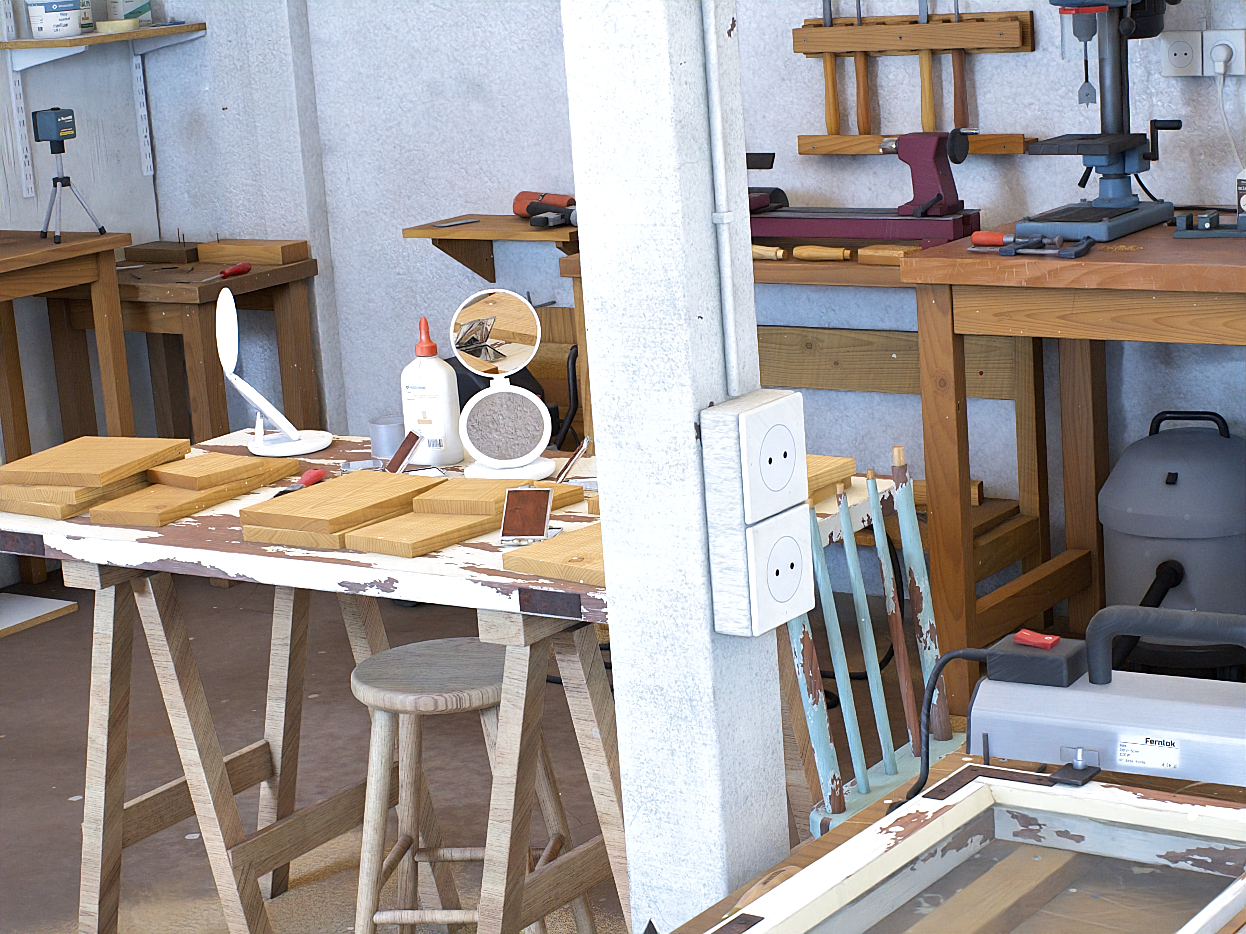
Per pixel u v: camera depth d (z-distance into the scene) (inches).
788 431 77.92
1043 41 204.96
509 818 132.36
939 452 188.27
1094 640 82.34
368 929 144.51
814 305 222.44
